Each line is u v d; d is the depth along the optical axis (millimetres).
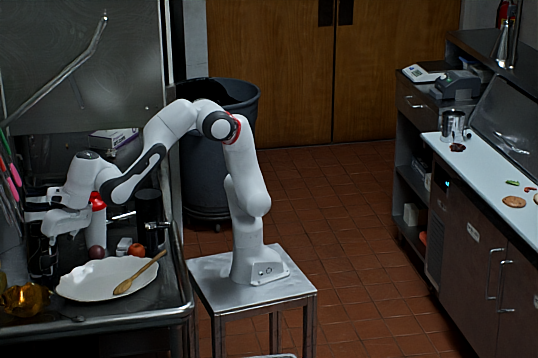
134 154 4064
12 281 3018
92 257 3101
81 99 3072
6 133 3092
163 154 2819
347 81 6385
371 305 4506
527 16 6424
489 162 3781
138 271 2982
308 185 5883
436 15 6312
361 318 4396
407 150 4907
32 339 2716
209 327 4329
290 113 6401
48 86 3004
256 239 3128
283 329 4310
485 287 3522
